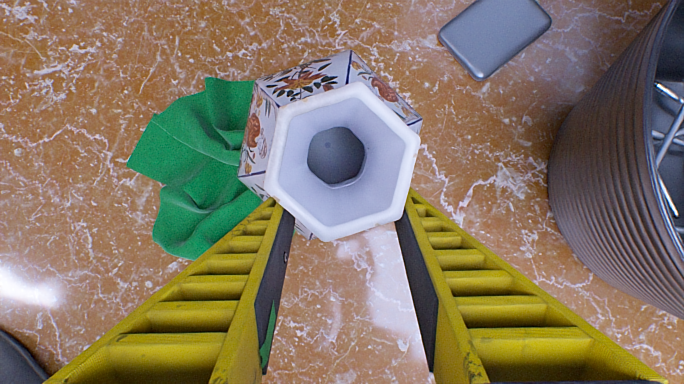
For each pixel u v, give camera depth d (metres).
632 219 0.307
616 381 0.069
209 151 0.493
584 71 0.512
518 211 0.494
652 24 0.311
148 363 0.082
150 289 0.498
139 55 0.535
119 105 0.528
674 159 0.491
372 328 0.484
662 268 0.298
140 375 0.084
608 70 0.384
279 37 0.532
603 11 0.521
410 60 0.522
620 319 0.475
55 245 0.509
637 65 0.301
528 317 0.091
